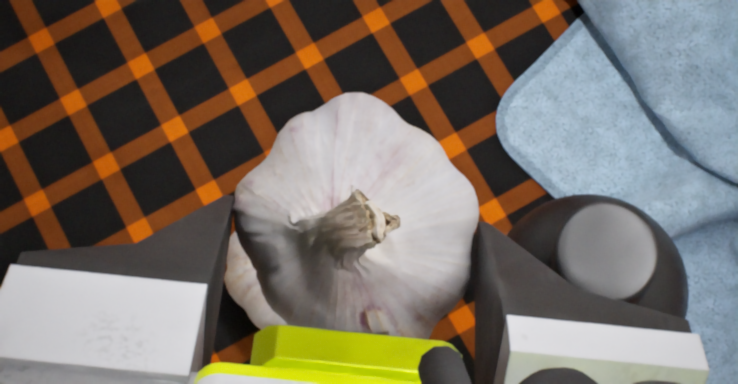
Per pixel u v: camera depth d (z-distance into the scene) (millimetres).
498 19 581
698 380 264
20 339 249
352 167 309
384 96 575
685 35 542
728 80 545
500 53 577
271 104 577
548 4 582
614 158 559
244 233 318
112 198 570
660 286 359
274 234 310
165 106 579
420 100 574
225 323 553
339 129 314
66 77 586
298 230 303
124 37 589
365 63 579
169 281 269
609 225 339
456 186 316
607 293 334
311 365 234
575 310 279
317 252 301
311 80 579
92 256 278
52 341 250
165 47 587
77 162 575
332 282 305
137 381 245
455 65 577
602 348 265
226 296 556
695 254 547
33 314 256
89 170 574
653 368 263
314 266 304
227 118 576
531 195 560
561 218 366
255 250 317
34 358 245
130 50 587
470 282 551
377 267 305
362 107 318
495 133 568
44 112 582
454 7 584
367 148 312
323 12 587
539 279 294
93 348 249
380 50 581
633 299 335
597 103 566
